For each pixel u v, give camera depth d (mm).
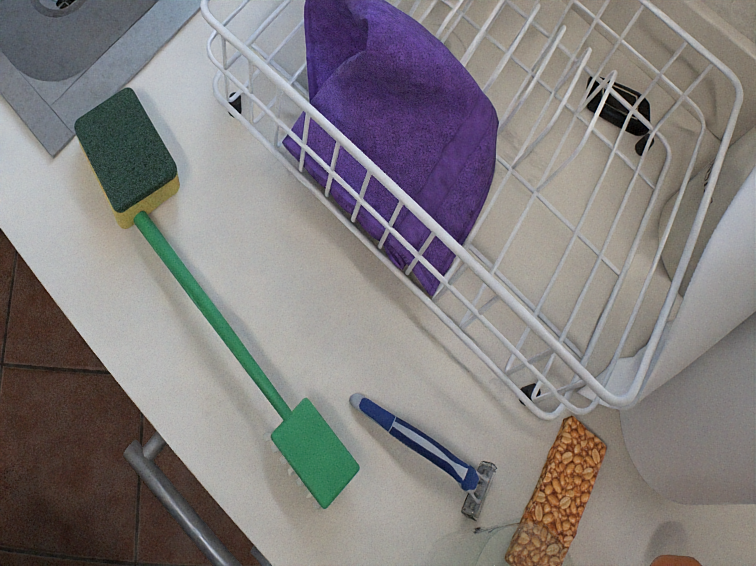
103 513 1254
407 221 497
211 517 1248
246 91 512
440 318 481
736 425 334
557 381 475
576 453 436
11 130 590
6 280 1478
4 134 589
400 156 520
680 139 569
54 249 539
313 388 484
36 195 561
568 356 364
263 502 449
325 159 522
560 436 447
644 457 426
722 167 443
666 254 507
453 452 457
